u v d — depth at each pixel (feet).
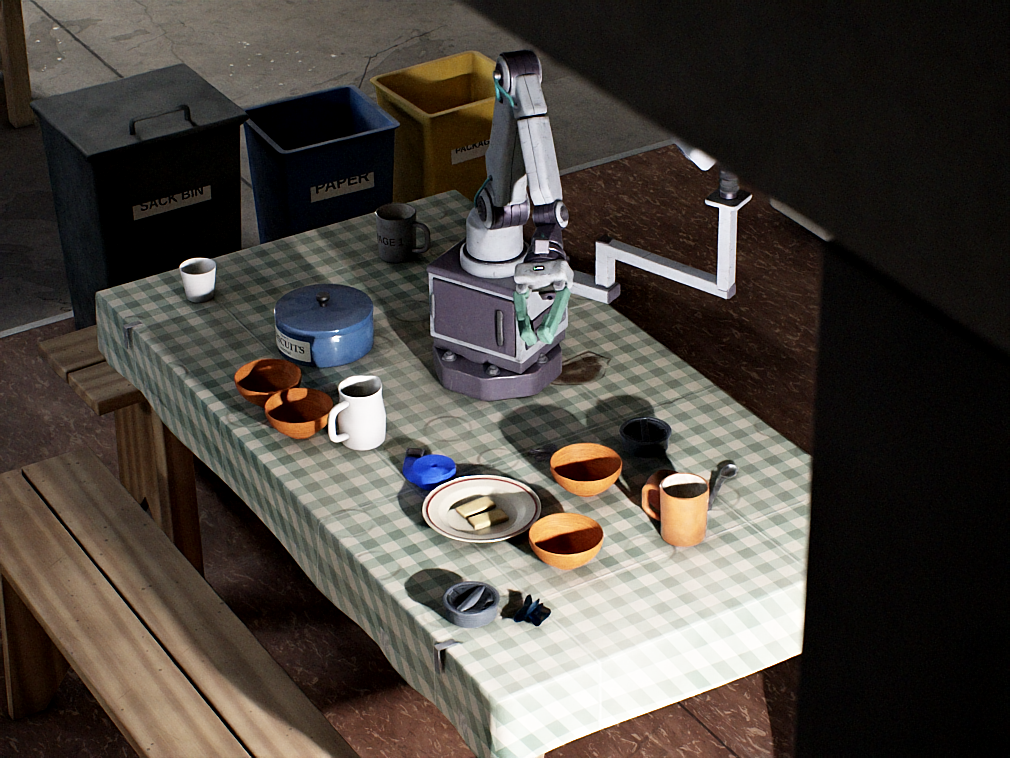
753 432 14.364
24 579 14.915
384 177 20.397
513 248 14.468
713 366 19.837
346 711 16.175
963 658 3.290
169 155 19.018
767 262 21.303
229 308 15.696
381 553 13.385
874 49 2.333
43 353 17.293
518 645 12.673
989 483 3.134
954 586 3.262
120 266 19.261
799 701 3.688
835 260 3.292
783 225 21.880
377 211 16.114
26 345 20.284
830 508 3.470
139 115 18.865
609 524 13.589
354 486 13.944
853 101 2.385
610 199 22.350
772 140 2.523
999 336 2.292
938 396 3.177
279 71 24.880
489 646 12.669
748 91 2.536
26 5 26.528
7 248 21.747
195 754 13.498
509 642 12.696
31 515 15.502
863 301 3.263
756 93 2.524
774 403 19.347
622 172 22.810
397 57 25.123
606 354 15.141
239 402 14.727
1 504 15.612
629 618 12.855
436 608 12.954
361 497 13.849
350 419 14.155
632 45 2.704
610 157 23.071
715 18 2.550
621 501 13.778
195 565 16.796
